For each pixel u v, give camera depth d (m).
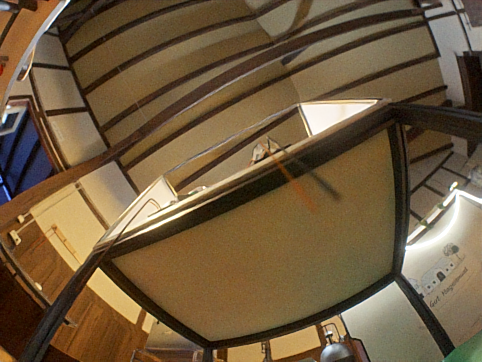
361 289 0.722
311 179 0.516
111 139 3.297
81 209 2.068
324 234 0.582
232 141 4.256
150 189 1.242
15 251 0.869
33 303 0.743
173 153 3.813
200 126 3.956
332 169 0.507
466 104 2.122
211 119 4.024
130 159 3.494
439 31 1.858
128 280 0.655
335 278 0.669
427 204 2.994
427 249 0.731
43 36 1.775
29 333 0.509
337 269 0.648
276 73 4.483
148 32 3.230
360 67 3.778
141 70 3.334
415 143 3.945
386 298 0.706
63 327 0.932
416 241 0.836
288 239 0.584
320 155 0.454
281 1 3.539
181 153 3.874
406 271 0.744
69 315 1.095
